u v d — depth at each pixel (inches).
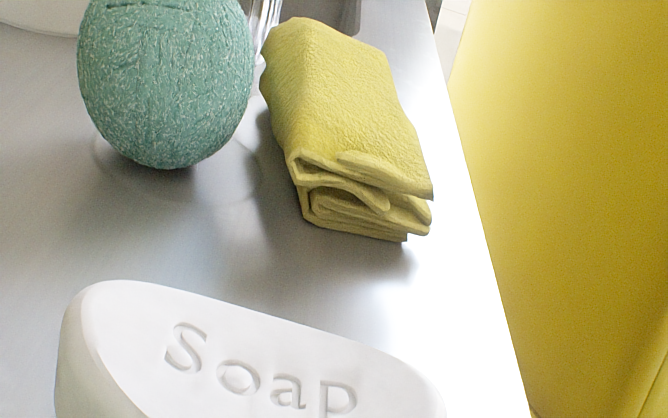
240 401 6.64
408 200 11.87
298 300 10.04
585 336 62.17
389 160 11.05
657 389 59.66
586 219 62.30
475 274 12.01
